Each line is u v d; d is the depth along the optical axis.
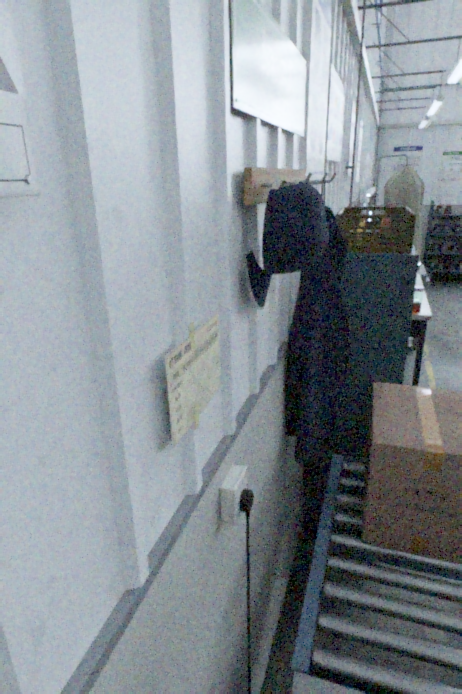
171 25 0.539
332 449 1.594
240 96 0.789
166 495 0.700
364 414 1.953
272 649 1.752
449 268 7.452
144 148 0.541
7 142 0.321
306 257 0.896
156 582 0.650
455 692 1.023
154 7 0.527
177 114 0.575
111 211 0.488
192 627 0.823
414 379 3.156
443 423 1.403
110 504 0.543
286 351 1.468
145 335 0.587
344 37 2.150
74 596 0.489
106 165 0.471
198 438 0.760
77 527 0.483
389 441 1.312
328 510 1.600
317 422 1.530
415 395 1.582
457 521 1.310
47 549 0.439
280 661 1.708
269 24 0.918
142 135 0.533
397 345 1.804
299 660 1.107
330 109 1.896
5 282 0.358
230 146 0.775
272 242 0.877
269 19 0.915
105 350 0.481
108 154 0.473
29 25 0.357
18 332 0.376
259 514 1.301
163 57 0.547
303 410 1.472
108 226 0.454
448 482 1.278
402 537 1.387
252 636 1.373
